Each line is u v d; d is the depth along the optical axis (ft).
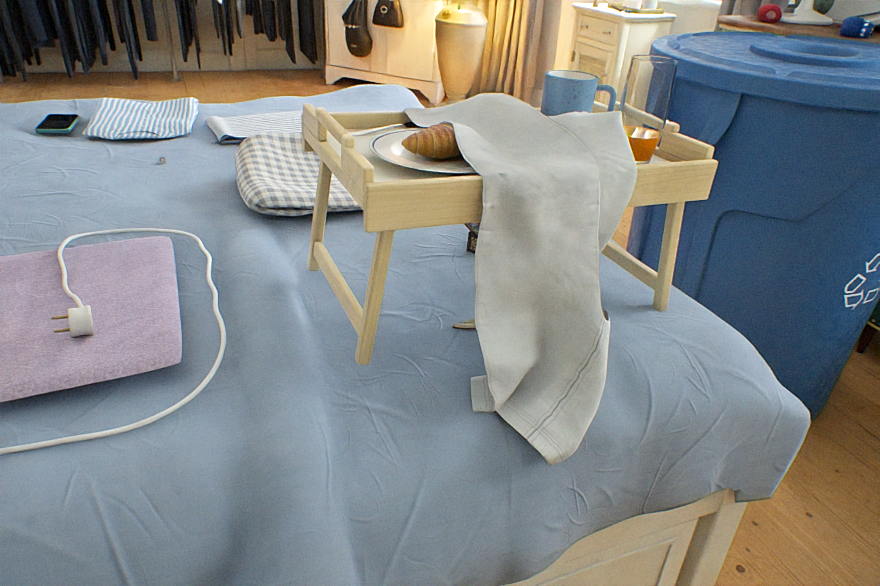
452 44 12.522
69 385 2.419
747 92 4.015
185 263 3.470
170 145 5.175
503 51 13.504
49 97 12.962
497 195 2.457
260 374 2.585
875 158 3.971
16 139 5.077
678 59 4.391
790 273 4.480
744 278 4.605
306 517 2.239
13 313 2.806
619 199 2.668
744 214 4.415
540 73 13.964
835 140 3.949
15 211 3.862
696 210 4.643
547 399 2.654
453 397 2.679
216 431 2.366
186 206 4.146
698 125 4.396
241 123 5.655
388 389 2.677
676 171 2.792
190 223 3.904
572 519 2.813
